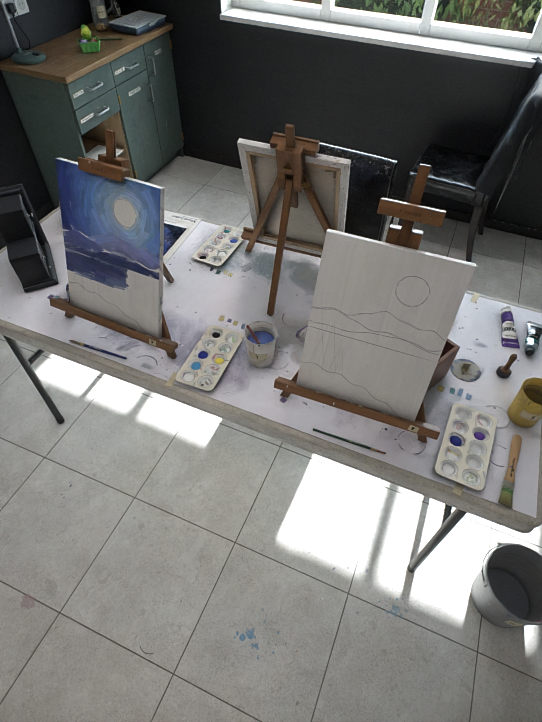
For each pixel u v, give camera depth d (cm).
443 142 281.9
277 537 173.5
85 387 215.9
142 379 127.7
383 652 150.8
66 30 276.2
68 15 274.3
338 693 143.5
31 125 264.7
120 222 113.7
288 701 141.9
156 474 188.7
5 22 241.4
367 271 97.2
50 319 140.7
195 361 130.6
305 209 138.5
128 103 282.4
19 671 145.3
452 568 168.0
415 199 89.3
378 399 111.7
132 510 178.9
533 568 154.8
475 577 163.9
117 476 187.7
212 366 129.5
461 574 166.7
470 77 253.3
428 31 257.6
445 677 146.9
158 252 113.4
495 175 235.5
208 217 307.7
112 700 141.1
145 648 149.9
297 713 140.1
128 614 156.0
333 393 115.3
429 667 148.5
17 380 217.6
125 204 110.6
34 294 147.8
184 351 133.9
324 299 103.6
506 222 300.4
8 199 144.0
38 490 183.2
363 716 140.1
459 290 92.8
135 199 108.8
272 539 173.0
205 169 348.1
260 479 188.3
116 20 279.6
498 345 138.3
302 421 119.3
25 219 143.1
